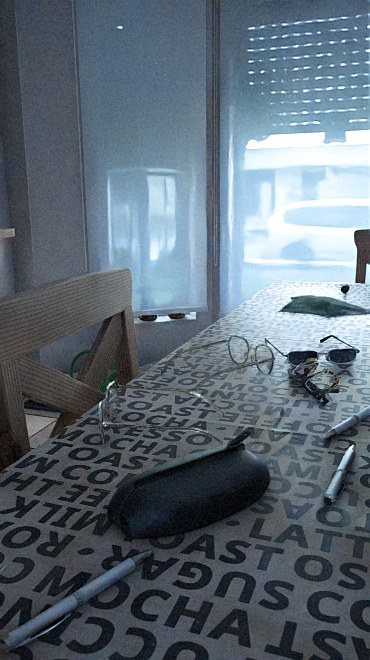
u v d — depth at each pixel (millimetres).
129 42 2940
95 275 1052
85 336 3257
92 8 2861
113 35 2913
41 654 377
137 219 3147
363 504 553
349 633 392
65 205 3074
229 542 496
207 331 1246
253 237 3194
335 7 2805
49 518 536
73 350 3257
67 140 3005
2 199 3023
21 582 448
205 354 1074
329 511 542
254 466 570
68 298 962
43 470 627
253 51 2980
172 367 992
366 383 901
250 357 1052
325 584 441
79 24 2862
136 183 3104
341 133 2920
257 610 414
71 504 560
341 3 2792
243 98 3049
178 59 3019
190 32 3005
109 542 498
